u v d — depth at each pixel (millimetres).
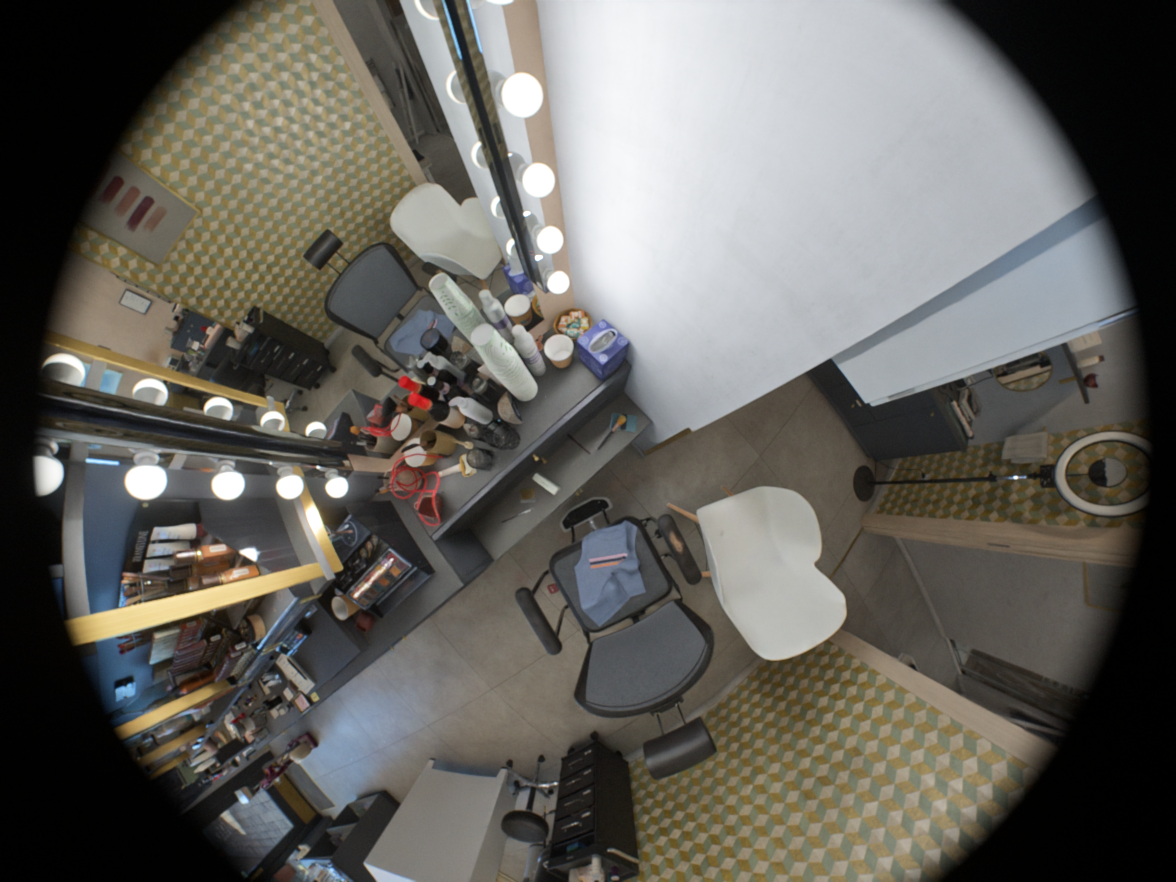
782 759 671
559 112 254
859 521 1521
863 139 86
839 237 158
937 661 1165
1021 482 507
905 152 70
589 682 673
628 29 112
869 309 177
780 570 1007
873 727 504
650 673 666
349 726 1216
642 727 1297
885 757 371
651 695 592
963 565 888
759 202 196
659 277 421
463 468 740
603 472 1637
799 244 196
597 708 569
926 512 1031
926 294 121
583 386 793
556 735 1290
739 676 1324
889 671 634
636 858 507
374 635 648
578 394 789
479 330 472
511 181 306
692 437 1667
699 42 98
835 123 91
